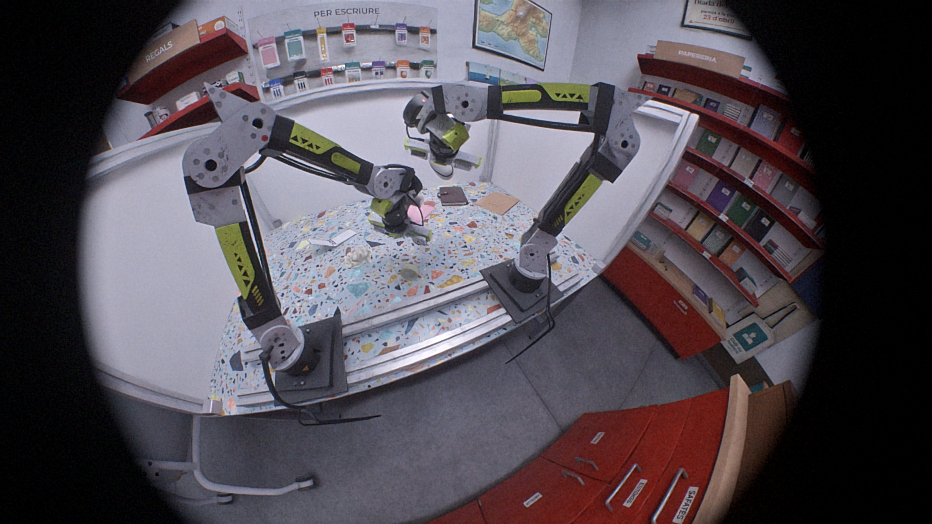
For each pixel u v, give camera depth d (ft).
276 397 0.554
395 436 2.305
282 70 1.652
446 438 2.341
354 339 1.265
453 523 1.037
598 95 0.451
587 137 1.593
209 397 0.606
